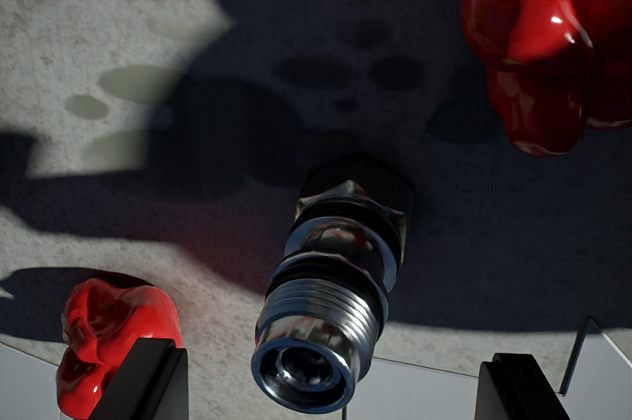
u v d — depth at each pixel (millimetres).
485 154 177
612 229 181
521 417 86
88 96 196
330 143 185
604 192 175
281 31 172
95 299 227
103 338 213
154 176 207
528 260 192
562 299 197
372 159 187
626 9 119
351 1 164
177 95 189
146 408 85
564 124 123
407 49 167
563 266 191
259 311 230
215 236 216
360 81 175
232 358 247
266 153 192
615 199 176
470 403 228
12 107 207
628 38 121
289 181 196
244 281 224
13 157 218
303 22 169
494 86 137
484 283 201
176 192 210
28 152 216
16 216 233
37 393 289
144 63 187
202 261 224
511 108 131
